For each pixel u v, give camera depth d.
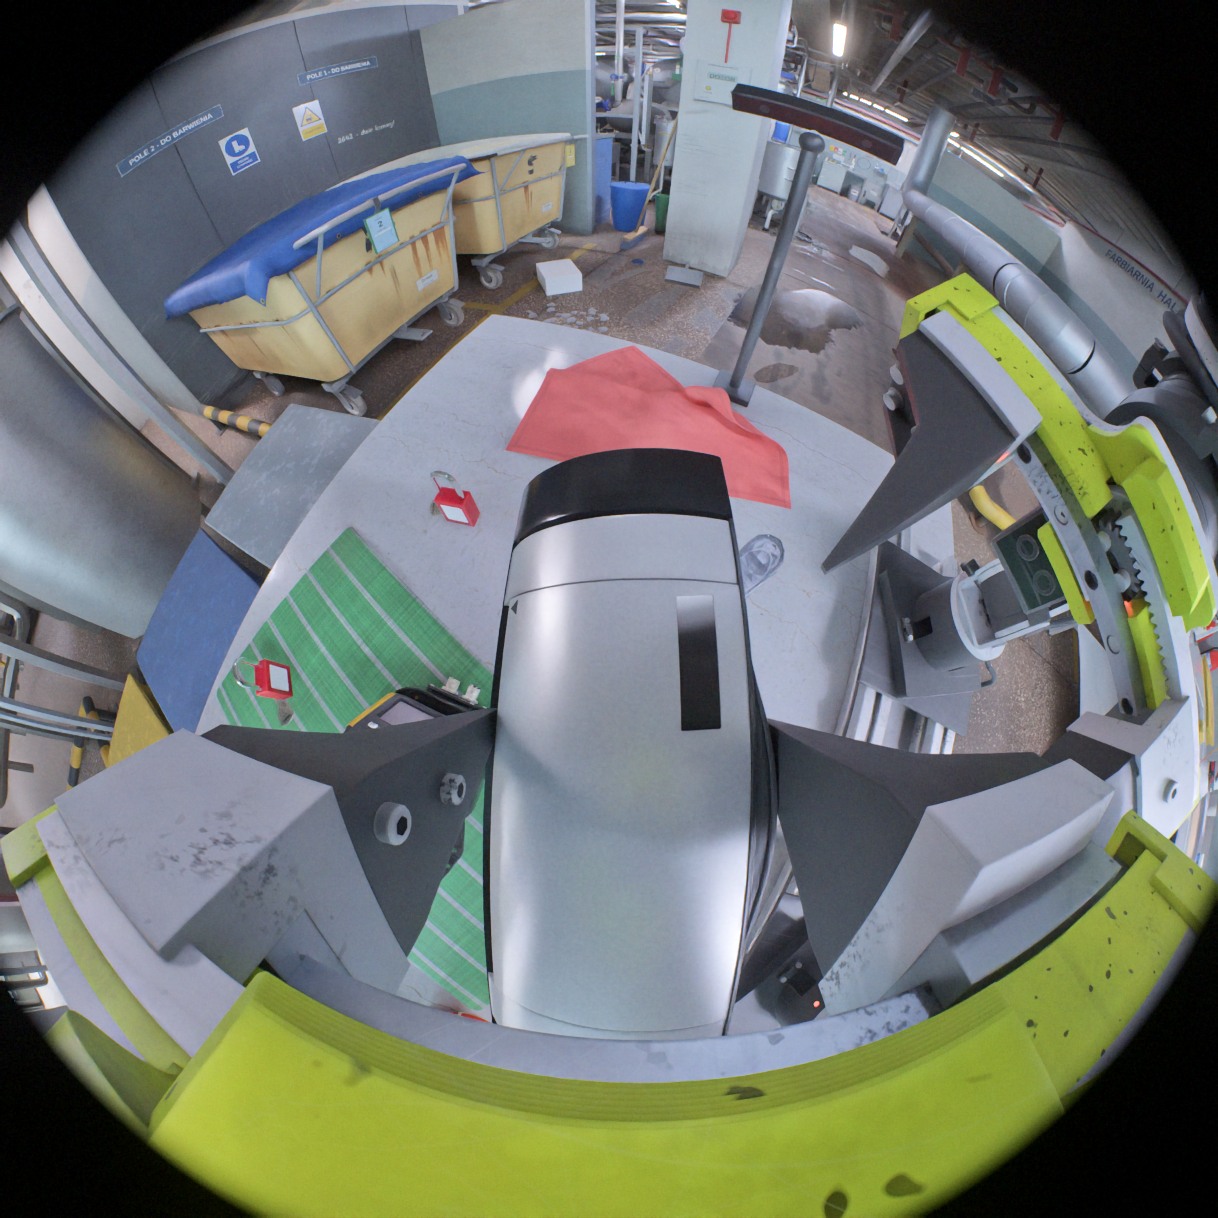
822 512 0.437
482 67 0.814
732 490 0.444
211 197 0.597
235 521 0.650
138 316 0.715
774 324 1.790
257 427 1.294
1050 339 0.793
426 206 0.983
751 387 0.495
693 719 0.076
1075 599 0.059
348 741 0.054
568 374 0.500
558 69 0.846
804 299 1.955
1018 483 1.483
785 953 0.236
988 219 1.666
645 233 2.179
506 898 0.073
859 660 0.360
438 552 0.421
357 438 0.703
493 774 0.087
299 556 0.425
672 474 0.094
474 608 0.399
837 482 0.454
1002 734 1.022
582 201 1.958
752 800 0.071
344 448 0.696
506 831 0.079
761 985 0.220
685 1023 0.053
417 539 0.428
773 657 0.379
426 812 0.057
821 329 1.814
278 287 0.749
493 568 0.414
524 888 0.071
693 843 0.067
